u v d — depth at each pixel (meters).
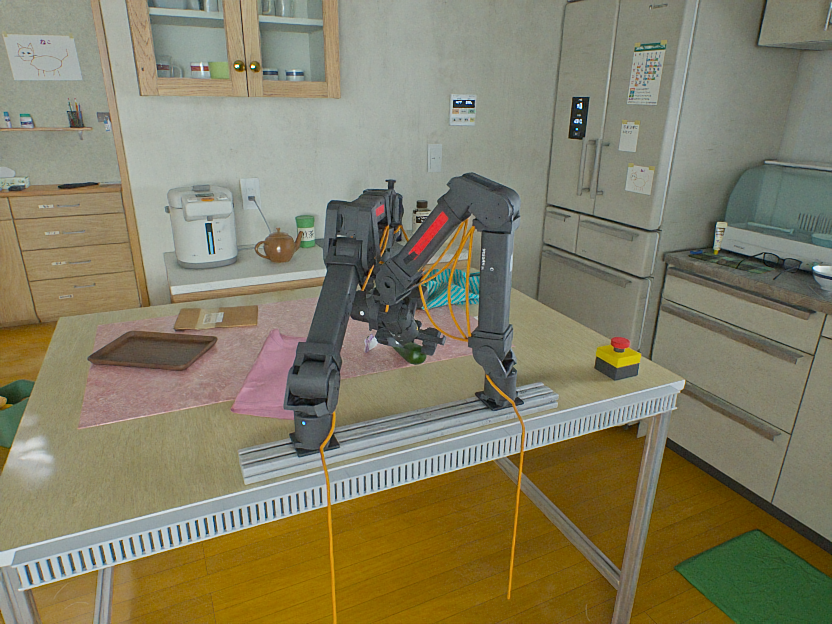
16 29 3.321
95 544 0.777
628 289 2.338
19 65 3.379
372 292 1.110
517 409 1.094
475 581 1.759
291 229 2.309
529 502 2.107
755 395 1.975
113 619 1.614
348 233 1.069
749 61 2.128
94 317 1.553
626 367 1.245
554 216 2.643
